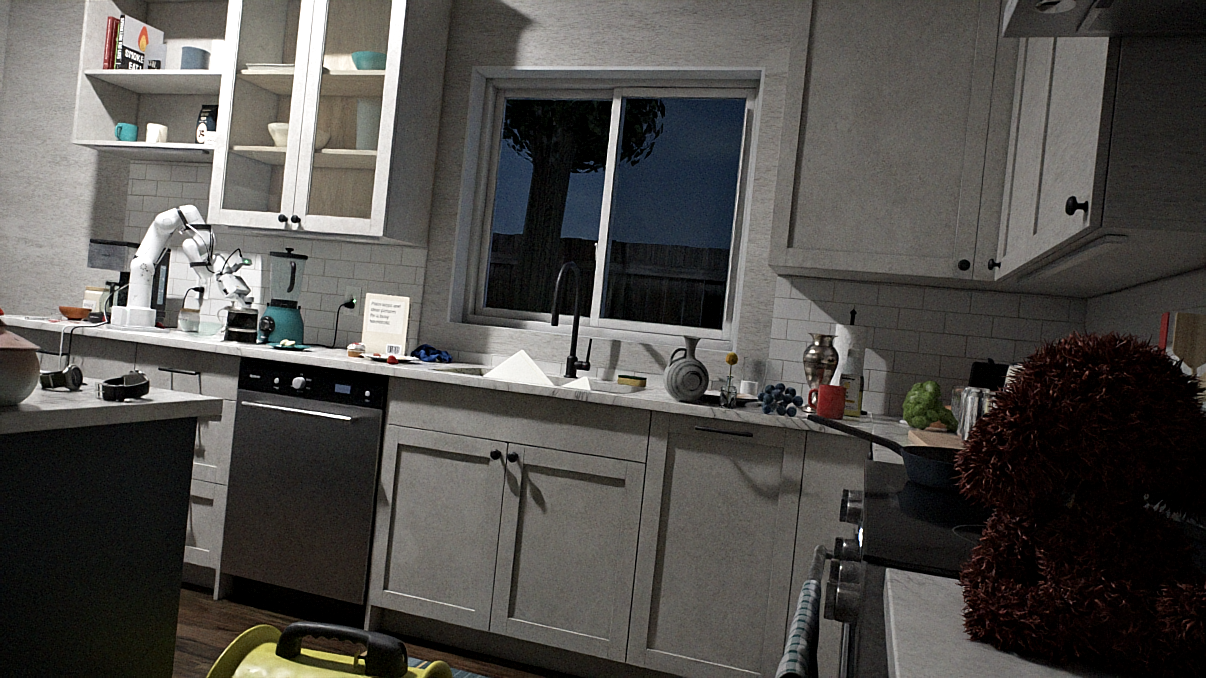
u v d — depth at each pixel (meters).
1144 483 0.604
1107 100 1.404
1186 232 1.369
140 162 3.849
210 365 2.955
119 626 1.357
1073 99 1.666
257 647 1.660
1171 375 0.596
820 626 2.303
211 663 2.426
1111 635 0.544
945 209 2.498
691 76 3.152
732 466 2.394
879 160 2.558
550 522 2.560
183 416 1.403
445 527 2.668
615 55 3.167
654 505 2.453
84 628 1.294
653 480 2.456
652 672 2.527
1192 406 0.594
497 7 3.322
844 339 2.726
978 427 0.638
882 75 2.561
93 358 3.120
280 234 3.297
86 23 3.568
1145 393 0.580
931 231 2.508
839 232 2.589
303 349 3.032
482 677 2.512
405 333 3.141
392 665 1.586
